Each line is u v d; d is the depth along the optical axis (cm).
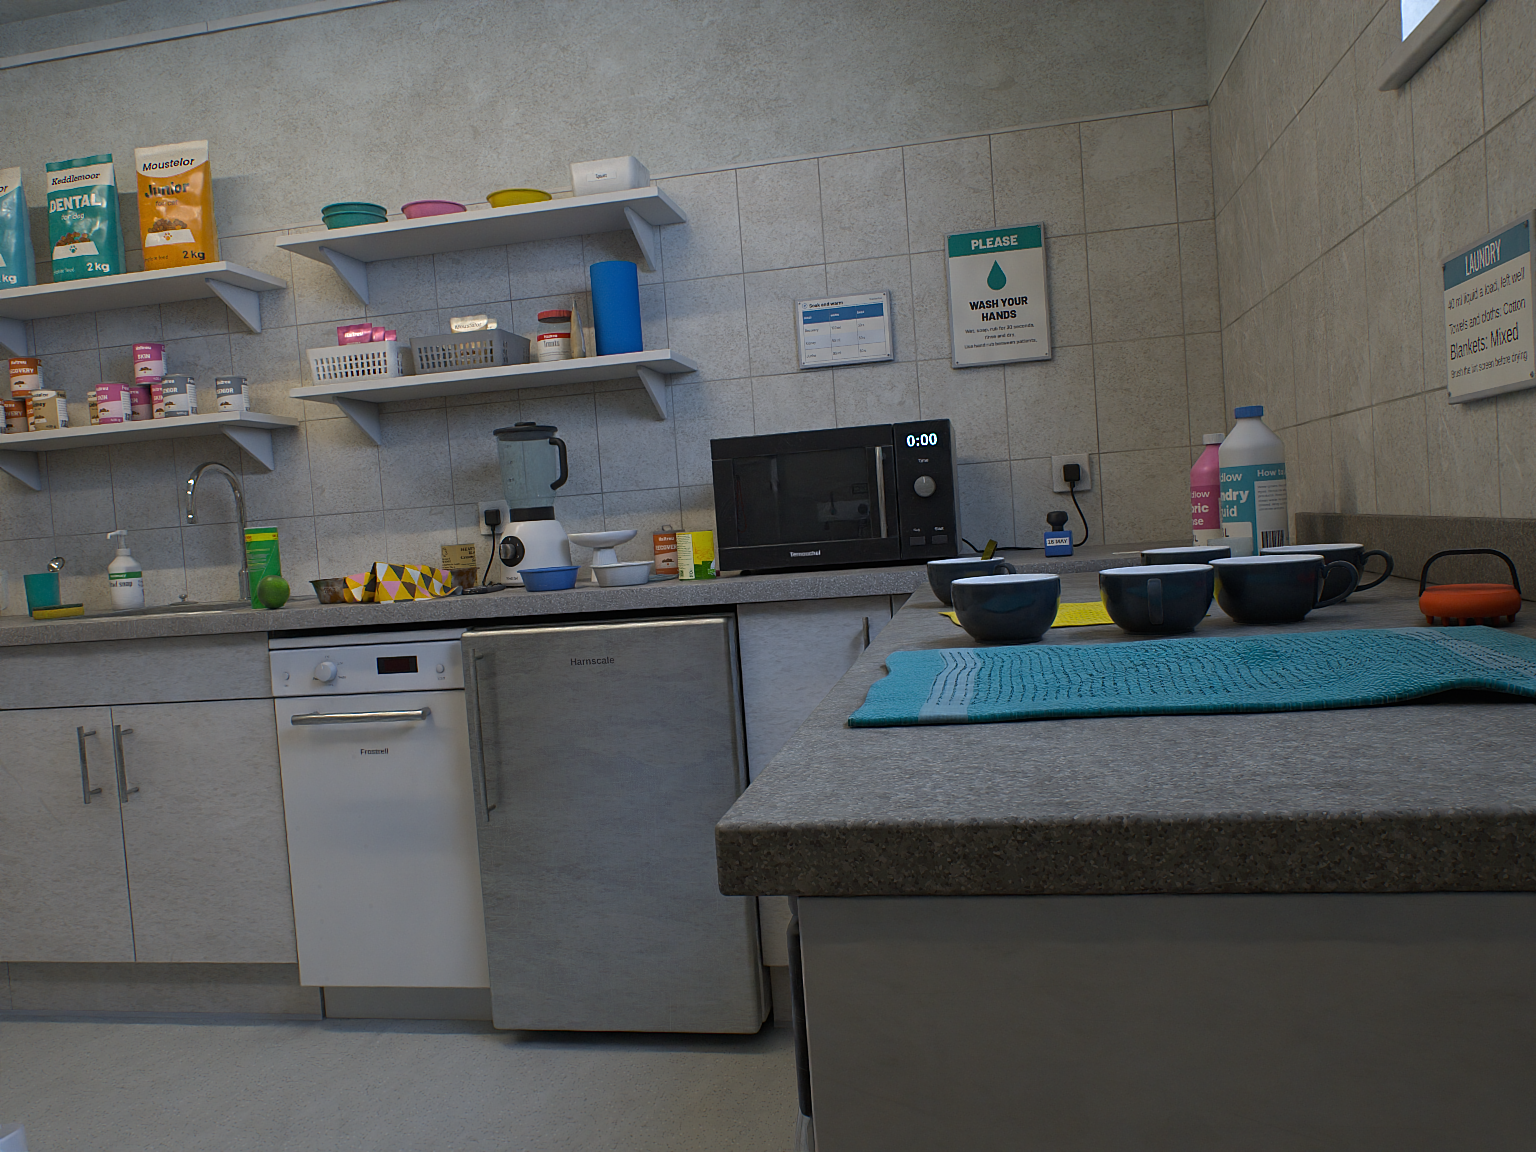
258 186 300.9
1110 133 259.3
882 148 269.2
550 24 283.1
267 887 245.9
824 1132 51.6
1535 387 112.7
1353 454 169.9
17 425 306.6
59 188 294.8
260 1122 208.7
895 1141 51.0
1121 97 258.5
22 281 298.8
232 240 303.1
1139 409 261.6
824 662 219.6
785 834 50.7
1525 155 111.7
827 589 214.6
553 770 225.2
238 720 244.8
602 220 272.1
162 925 251.5
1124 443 262.7
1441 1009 46.3
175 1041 246.7
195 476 281.2
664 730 220.3
